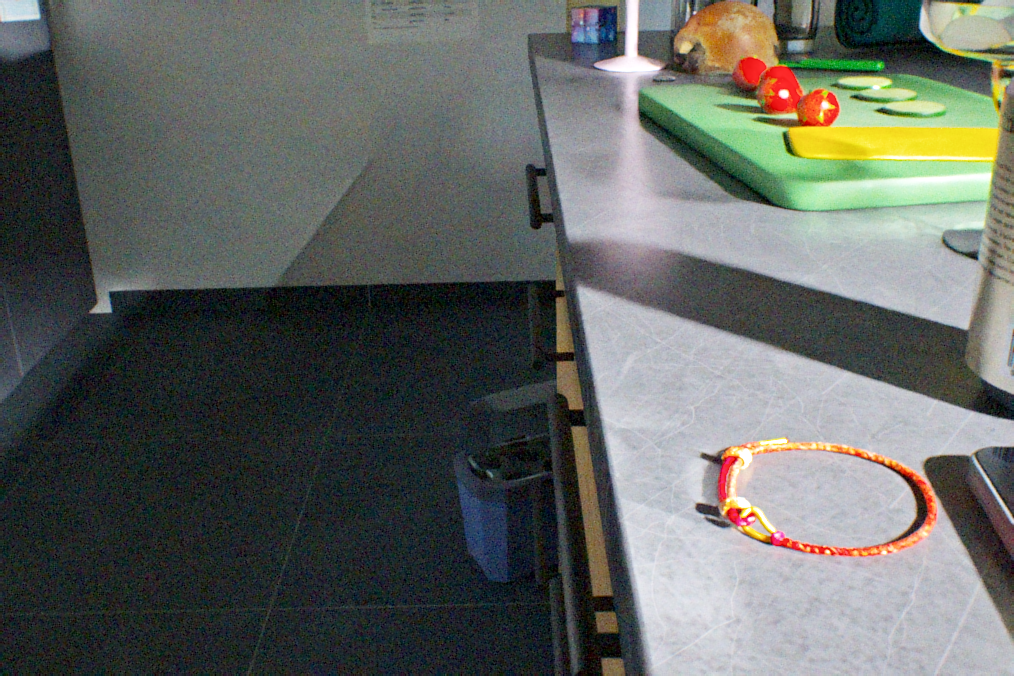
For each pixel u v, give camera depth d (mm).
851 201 568
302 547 1914
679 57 1033
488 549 1774
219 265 3017
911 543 275
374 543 1920
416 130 2873
